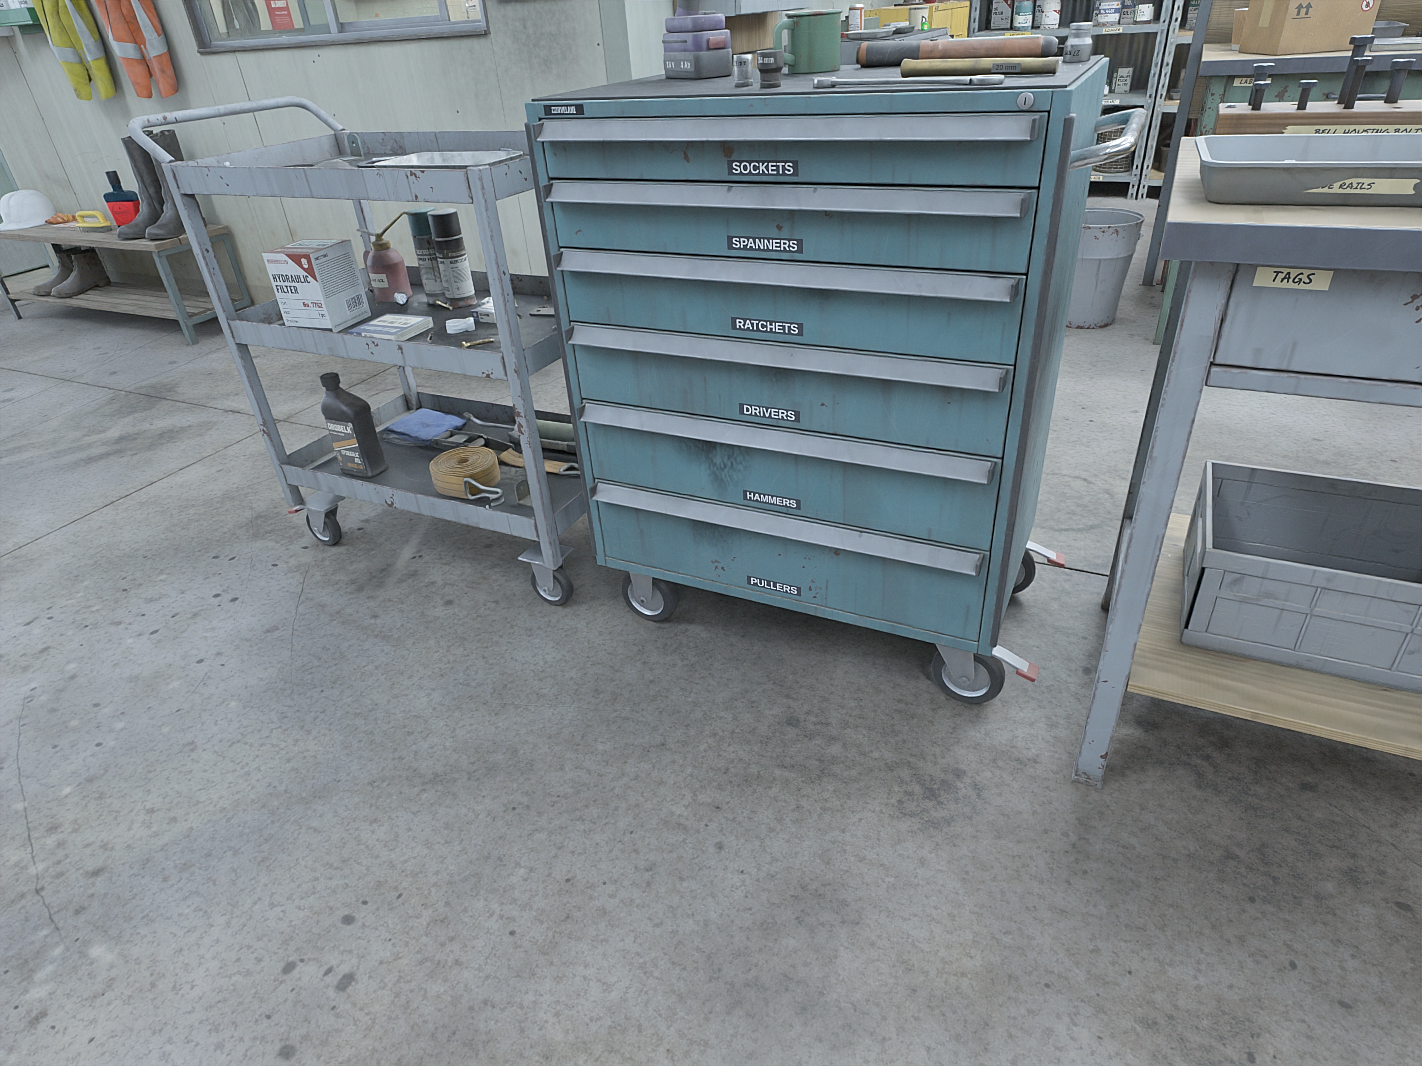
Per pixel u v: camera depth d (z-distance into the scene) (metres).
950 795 1.345
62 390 3.222
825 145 1.099
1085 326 3.096
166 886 1.290
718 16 1.351
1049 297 1.083
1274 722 1.156
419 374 3.129
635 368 1.409
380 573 1.998
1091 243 2.927
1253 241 0.865
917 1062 1.012
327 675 1.692
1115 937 1.129
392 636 1.787
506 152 1.523
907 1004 1.071
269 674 1.706
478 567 1.994
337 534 2.088
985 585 1.324
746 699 1.559
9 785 1.490
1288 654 1.217
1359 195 0.881
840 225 1.142
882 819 1.314
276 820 1.386
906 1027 1.047
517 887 1.251
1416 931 1.111
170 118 1.711
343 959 1.171
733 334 1.296
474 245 3.122
